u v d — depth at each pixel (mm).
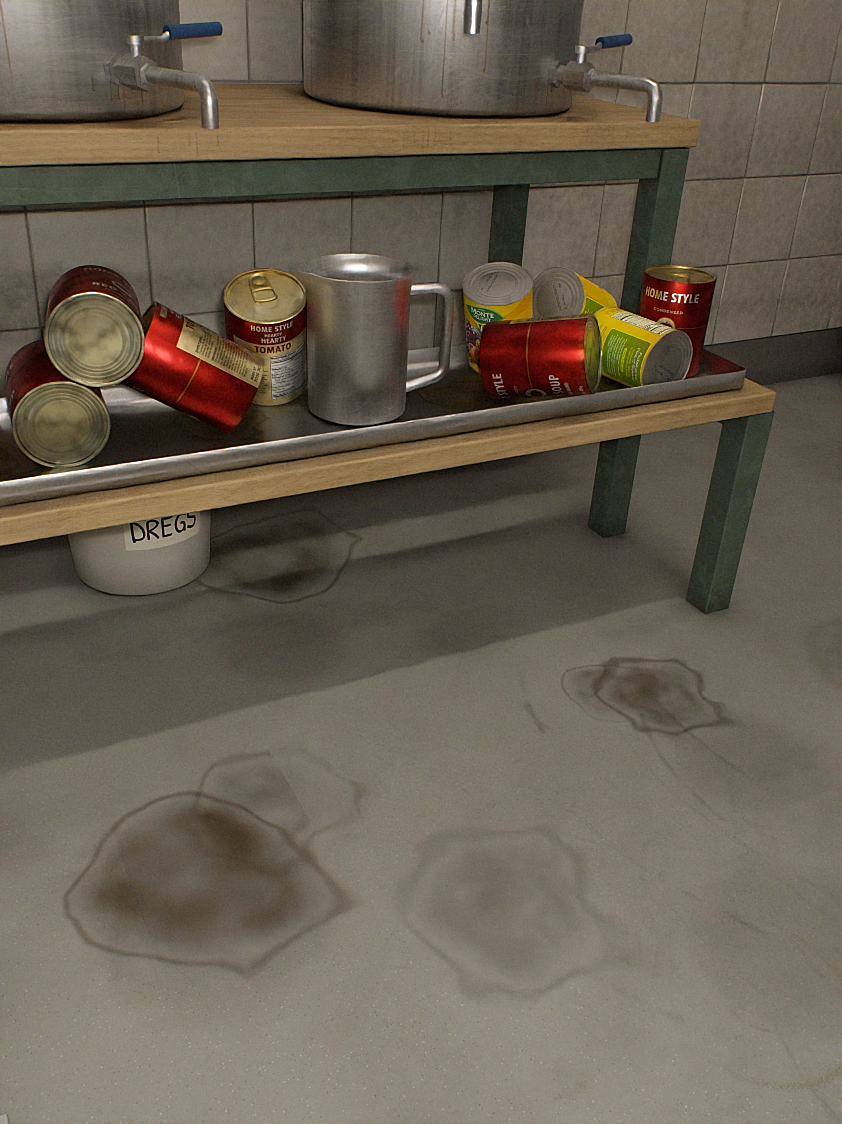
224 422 966
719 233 1876
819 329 2114
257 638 1233
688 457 1769
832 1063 782
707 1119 738
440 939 863
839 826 1004
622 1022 803
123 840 942
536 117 1186
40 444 902
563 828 983
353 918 878
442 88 1122
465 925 877
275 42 1375
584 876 931
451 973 834
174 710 1107
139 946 842
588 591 1365
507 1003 813
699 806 1018
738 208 1873
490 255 1621
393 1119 727
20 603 1273
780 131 1832
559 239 1723
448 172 1124
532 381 1056
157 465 895
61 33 920
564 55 1175
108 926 858
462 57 1109
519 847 958
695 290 1151
